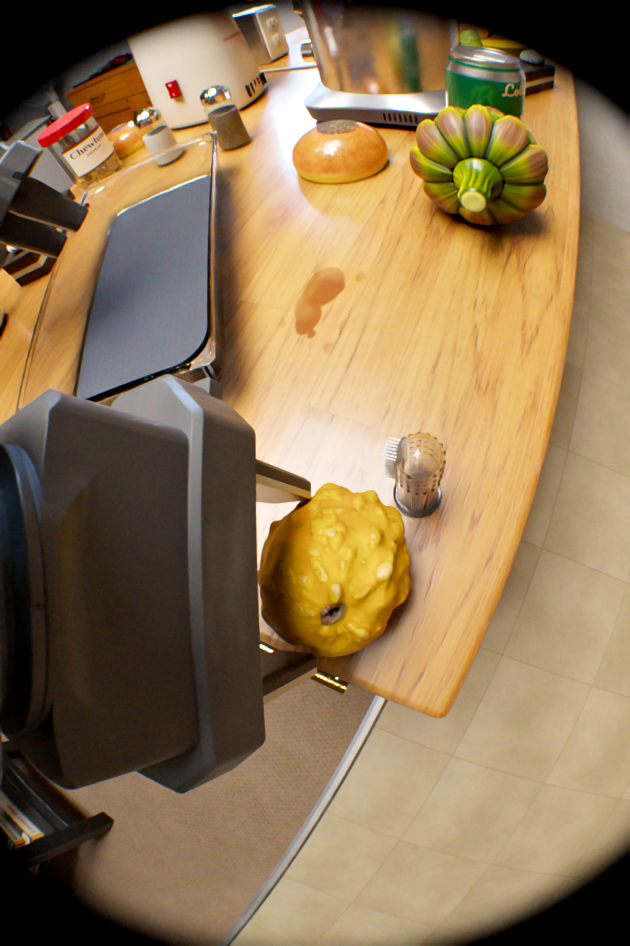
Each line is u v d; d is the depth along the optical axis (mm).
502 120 175
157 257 316
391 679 193
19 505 60
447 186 229
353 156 282
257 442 245
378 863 856
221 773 103
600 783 790
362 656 200
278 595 147
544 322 232
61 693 60
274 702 1073
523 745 897
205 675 93
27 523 59
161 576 90
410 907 775
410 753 959
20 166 160
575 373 1169
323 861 886
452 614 197
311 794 969
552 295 237
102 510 78
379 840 884
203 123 419
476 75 183
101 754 66
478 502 210
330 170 294
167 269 307
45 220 214
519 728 916
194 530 99
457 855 819
